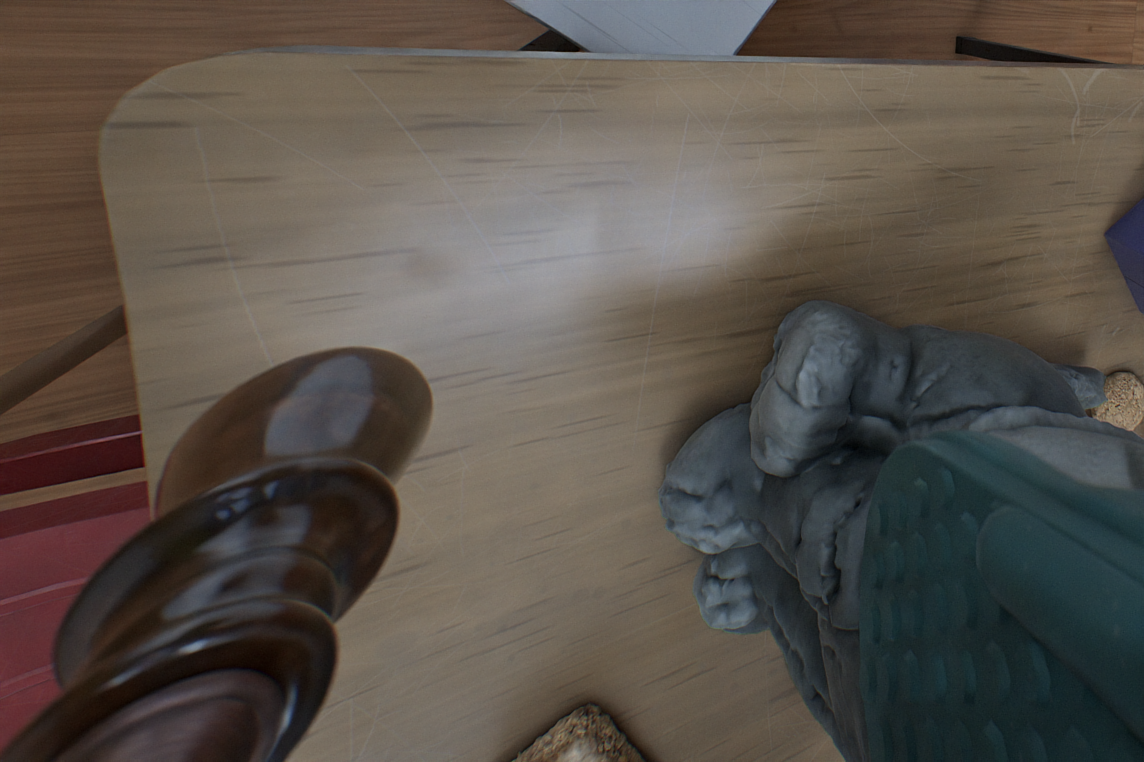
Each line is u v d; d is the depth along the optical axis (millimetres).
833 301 275
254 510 71
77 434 457
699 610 276
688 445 240
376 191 196
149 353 183
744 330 259
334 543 72
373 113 192
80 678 53
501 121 206
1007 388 237
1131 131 335
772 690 302
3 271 688
